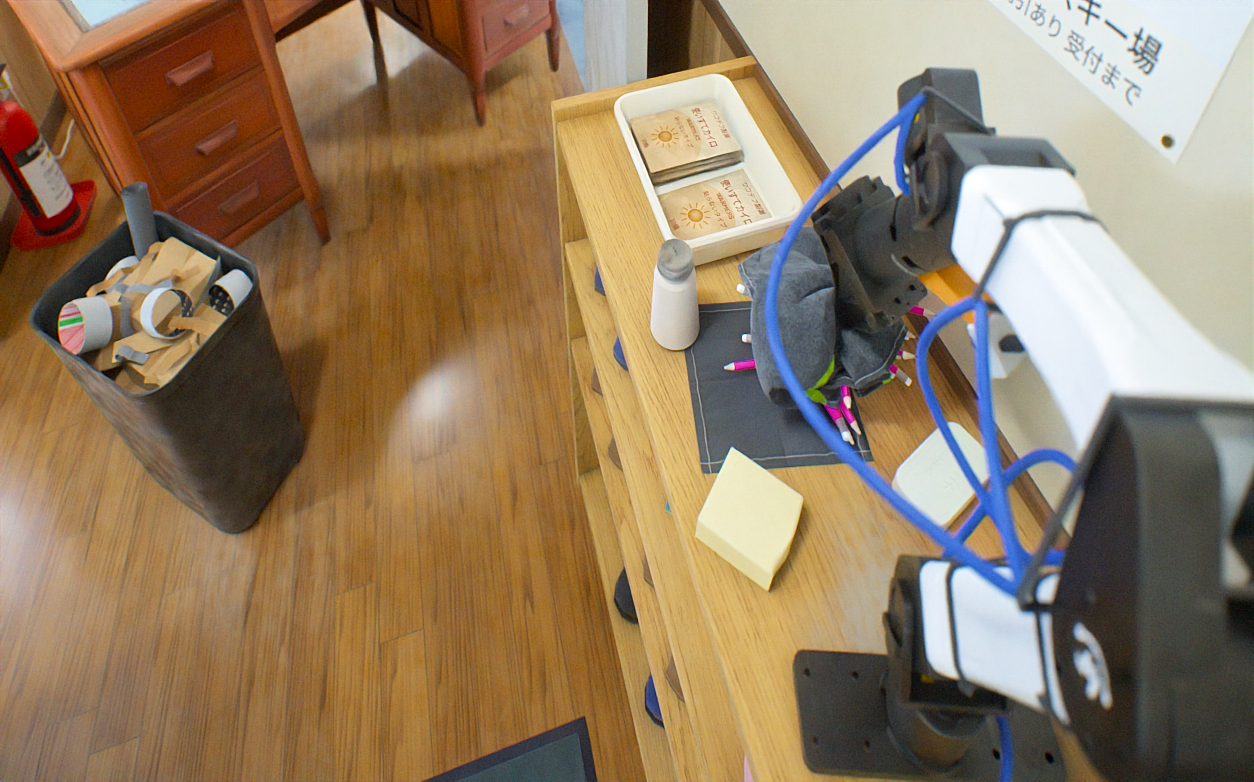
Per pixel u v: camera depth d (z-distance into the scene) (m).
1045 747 0.564
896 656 0.521
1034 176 0.440
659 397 0.786
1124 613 0.275
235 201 1.877
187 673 1.443
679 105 1.080
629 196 0.990
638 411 1.024
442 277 2.093
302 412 1.818
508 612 1.499
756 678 0.610
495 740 1.355
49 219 2.212
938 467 0.706
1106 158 0.560
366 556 1.582
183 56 1.663
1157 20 0.501
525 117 2.563
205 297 1.465
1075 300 0.351
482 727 1.369
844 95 0.918
